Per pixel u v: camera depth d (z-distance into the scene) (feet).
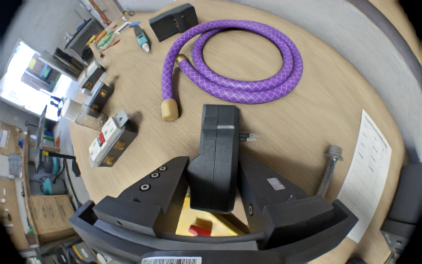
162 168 0.309
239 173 0.346
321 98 0.462
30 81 4.428
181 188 0.280
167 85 0.502
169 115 0.476
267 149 0.454
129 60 0.725
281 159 0.436
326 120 0.435
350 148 0.379
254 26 0.560
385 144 0.304
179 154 0.502
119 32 1.554
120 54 0.781
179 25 0.637
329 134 0.419
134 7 1.681
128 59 0.731
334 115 0.432
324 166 0.393
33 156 3.128
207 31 0.600
